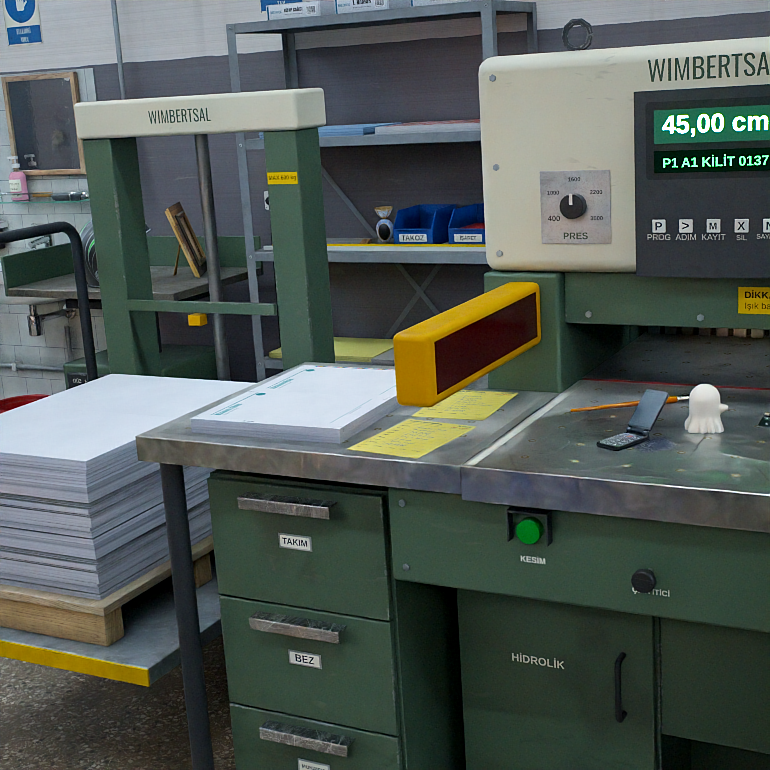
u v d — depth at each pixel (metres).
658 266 2.347
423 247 4.307
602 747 2.414
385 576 2.319
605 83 2.323
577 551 2.062
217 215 5.088
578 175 2.386
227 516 2.458
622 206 2.364
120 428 2.927
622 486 1.960
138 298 3.615
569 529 2.060
